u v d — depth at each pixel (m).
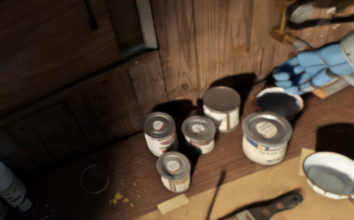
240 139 0.823
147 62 0.784
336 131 0.755
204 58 0.820
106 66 0.740
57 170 0.965
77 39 0.671
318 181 0.691
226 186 0.758
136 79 0.815
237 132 0.839
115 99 0.848
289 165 0.741
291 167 0.737
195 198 0.764
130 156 0.904
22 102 0.755
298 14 0.693
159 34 0.734
